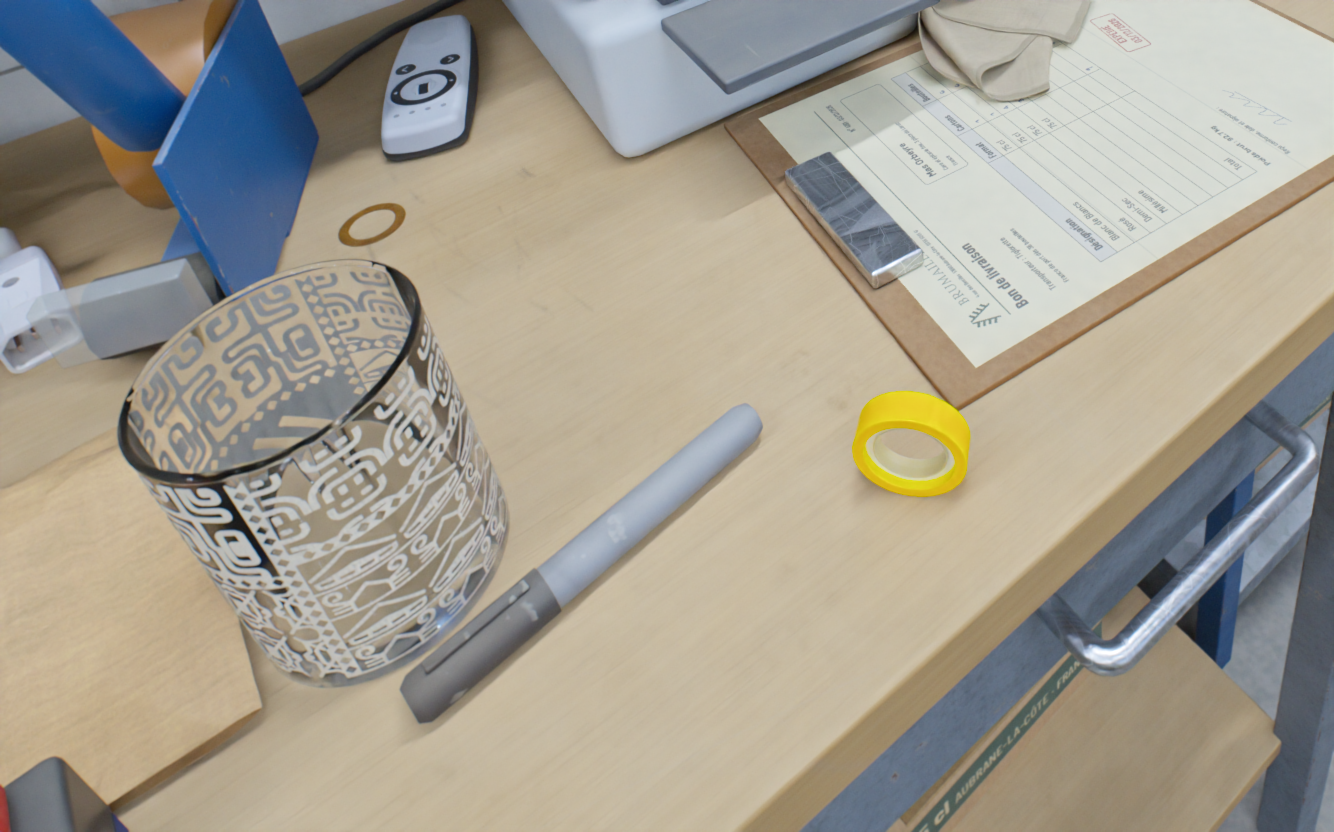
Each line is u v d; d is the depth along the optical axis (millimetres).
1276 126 528
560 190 537
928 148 535
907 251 458
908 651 325
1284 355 426
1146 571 487
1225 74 571
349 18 727
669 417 409
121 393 442
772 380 420
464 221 522
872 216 480
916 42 633
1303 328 429
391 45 682
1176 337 423
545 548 365
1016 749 909
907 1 521
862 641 329
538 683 326
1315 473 463
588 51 516
